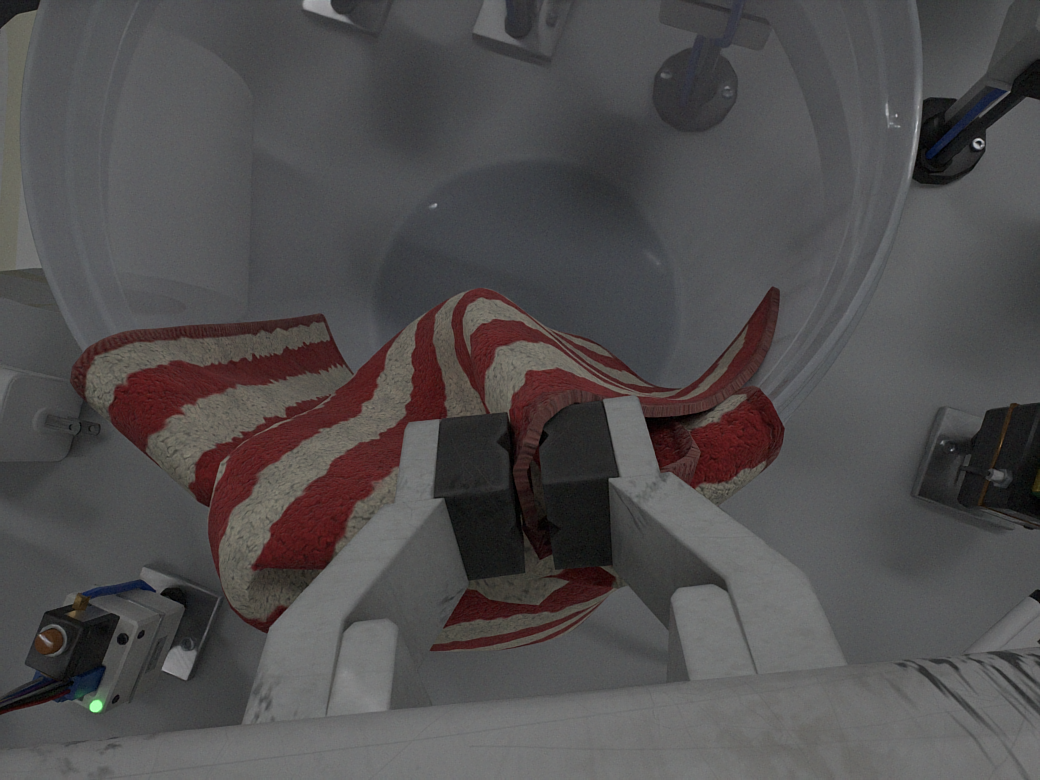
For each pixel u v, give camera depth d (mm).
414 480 83
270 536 106
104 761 51
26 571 336
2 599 336
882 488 301
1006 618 193
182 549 330
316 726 52
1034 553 293
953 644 293
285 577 119
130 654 270
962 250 307
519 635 147
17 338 348
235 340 187
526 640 157
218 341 176
